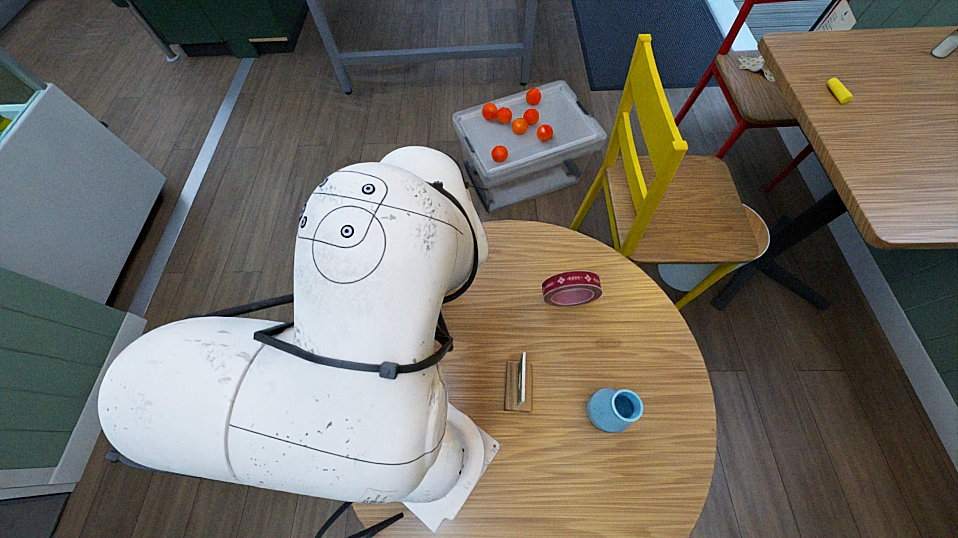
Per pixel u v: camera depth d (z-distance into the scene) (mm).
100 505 1215
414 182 159
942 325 1187
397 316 144
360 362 142
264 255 1630
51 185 1306
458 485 484
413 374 152
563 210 1670
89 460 1279
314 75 2190
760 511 1130
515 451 567
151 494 1223
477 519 529
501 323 661
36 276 1258
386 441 145
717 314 1418
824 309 1388
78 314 1257
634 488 538
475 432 512
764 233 1197
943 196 742
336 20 2444
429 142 1900
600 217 1644
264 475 152
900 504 1122
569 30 2282
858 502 1129
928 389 1226
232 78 2211
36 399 1136
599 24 2288
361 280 141
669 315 654
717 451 1208
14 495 1083
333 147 1913
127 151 1588
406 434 149
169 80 2229
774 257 1397
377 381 144
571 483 544
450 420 520
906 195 747
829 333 1367
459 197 281
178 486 1230
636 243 984
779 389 1286
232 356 161
